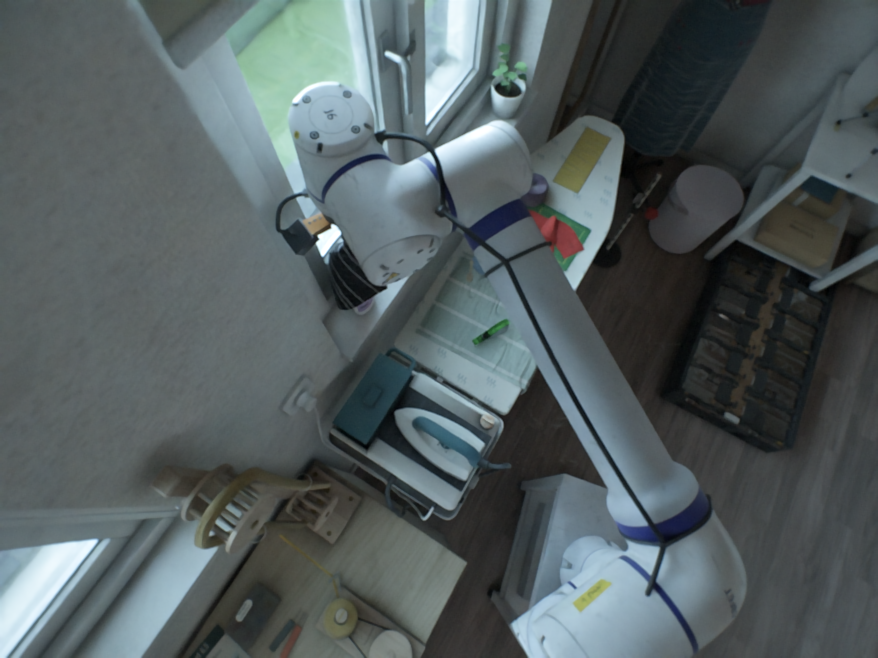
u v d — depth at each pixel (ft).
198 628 4.007
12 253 1.126
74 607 2.848
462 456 3.468
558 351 1.794
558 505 4.405
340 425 3.626
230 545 2.091
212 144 1.493
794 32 6.334
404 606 4.001
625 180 8.559
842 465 6.804
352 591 4.037
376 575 4.083
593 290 7.762
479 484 6.661
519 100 4.279
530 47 4.267
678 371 6.925
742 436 6.875
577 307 1.814
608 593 1.766
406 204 1.711
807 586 6.244
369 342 4.183
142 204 1.377
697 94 6.232
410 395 3.812
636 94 6.776
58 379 1.429
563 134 5.175
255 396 2.695
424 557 4.137
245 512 2.347
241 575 4.072
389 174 1.753
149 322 1.647
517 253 1.787
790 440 6.384
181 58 1.362
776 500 6.624
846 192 7.698
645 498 1.769
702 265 7.950
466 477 3.471
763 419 6.517
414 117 3.317
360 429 3.616
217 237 1.734
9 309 1.188
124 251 1.405
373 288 3.320
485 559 6.320
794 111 7.128
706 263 7.964
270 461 3.475
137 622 2.984
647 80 6.447
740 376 6.771
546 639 1.716
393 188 1.718
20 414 1.373
